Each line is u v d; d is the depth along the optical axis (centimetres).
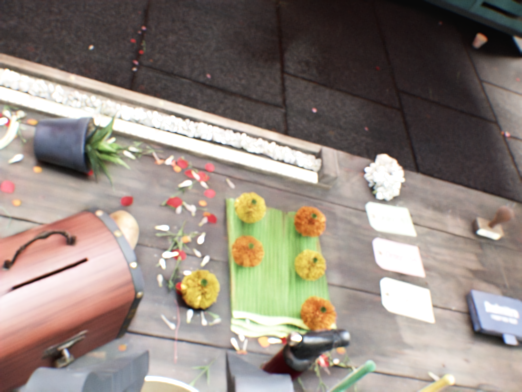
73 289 57.1
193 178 91.9
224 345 75.5
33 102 87.3
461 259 105.0
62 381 18.8
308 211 91.6
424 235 105.2
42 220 76.7
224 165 96.6
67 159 79.0
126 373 23.0
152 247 81.3
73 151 77.9
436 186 116.2
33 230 60.6
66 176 82.7
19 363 56.7
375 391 80.2
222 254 84.7
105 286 59.3
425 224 107.3
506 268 108.4
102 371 21.8
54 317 55.8
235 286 81.6
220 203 90.8
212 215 88.3
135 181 87.0
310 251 87.0
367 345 84.6
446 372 87.2
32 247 57.6
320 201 100.0
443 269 101.4
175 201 87.0
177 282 78.8
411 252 100.7
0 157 80.4
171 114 96.7
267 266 86.1
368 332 86.2
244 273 83.6
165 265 79.8
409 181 113.8
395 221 104.2
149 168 89.7
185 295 75.6
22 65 89.3
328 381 78.3
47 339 56.3
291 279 86.2
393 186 105.8
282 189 98.2
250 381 18.9
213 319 77.3
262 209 88.5
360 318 87.3
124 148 90.4
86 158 80.6
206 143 96.3
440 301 96.1
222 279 82.0
